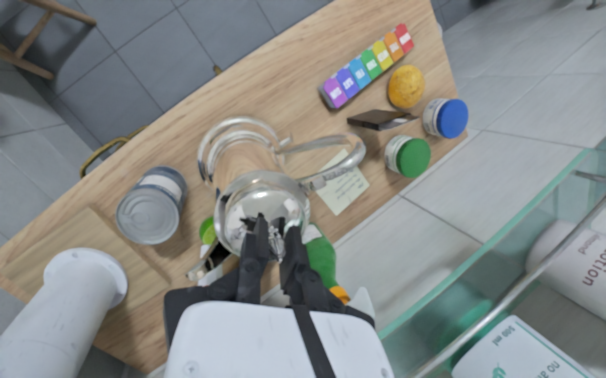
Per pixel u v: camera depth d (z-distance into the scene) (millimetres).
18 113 721
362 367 100
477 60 807
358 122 398
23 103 766
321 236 427
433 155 522
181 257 427
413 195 499
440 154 527
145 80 981
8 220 511
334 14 374
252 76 370
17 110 724
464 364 183
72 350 247
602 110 384
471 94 664
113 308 400
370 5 384
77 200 348
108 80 939
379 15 394
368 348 111
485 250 194
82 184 344
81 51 878
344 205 492
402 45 396
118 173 355
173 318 106
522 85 566
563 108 439
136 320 440
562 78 503
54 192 686
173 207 294
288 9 1054
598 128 364
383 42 385
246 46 1056
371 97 437
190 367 81
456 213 409
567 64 529
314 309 131
